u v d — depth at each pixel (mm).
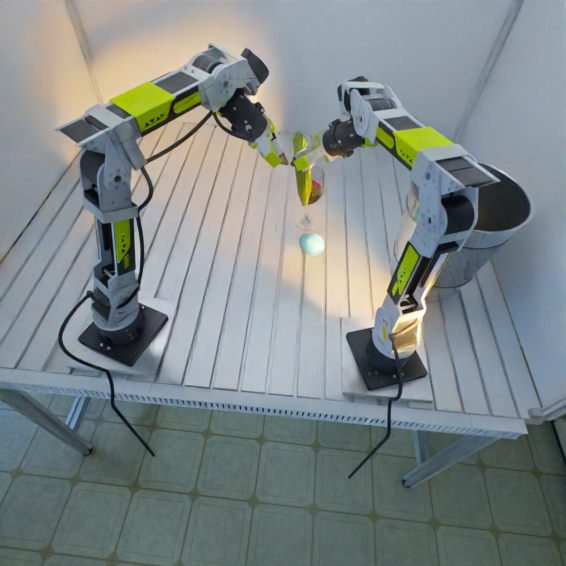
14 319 894
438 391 839
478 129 1253
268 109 1384
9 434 1529
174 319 910
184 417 1609
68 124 546
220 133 1418
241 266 1028
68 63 1195
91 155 579
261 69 695
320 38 1190
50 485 1428
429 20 1130
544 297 859
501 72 1142
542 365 843
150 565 1298
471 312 976
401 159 589
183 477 1469
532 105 973
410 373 827
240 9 1147
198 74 621
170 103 584
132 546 1328
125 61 1293
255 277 1023
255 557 1328
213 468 1494
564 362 780
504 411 819
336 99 1335
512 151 1043
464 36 1155
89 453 1493
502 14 1104
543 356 843
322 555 1342
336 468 1519
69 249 1030
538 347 862
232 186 1248
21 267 989
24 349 848
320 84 1300
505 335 939
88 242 1050
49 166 1151
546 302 851
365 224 1168
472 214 544
